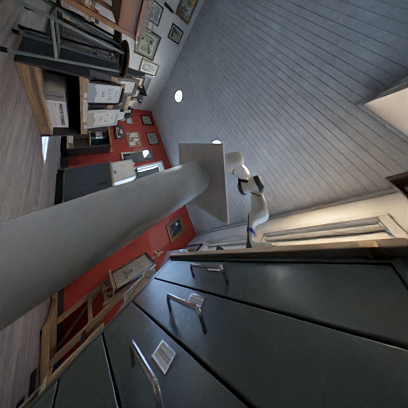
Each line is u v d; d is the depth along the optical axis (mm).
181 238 2976
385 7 1228
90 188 2094
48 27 1649
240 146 2372
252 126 2200
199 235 3089
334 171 1492
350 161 1403
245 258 387
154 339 310
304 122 1686
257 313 238
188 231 3172
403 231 852
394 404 114
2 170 649
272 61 1957
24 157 898
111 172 2421
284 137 1855
